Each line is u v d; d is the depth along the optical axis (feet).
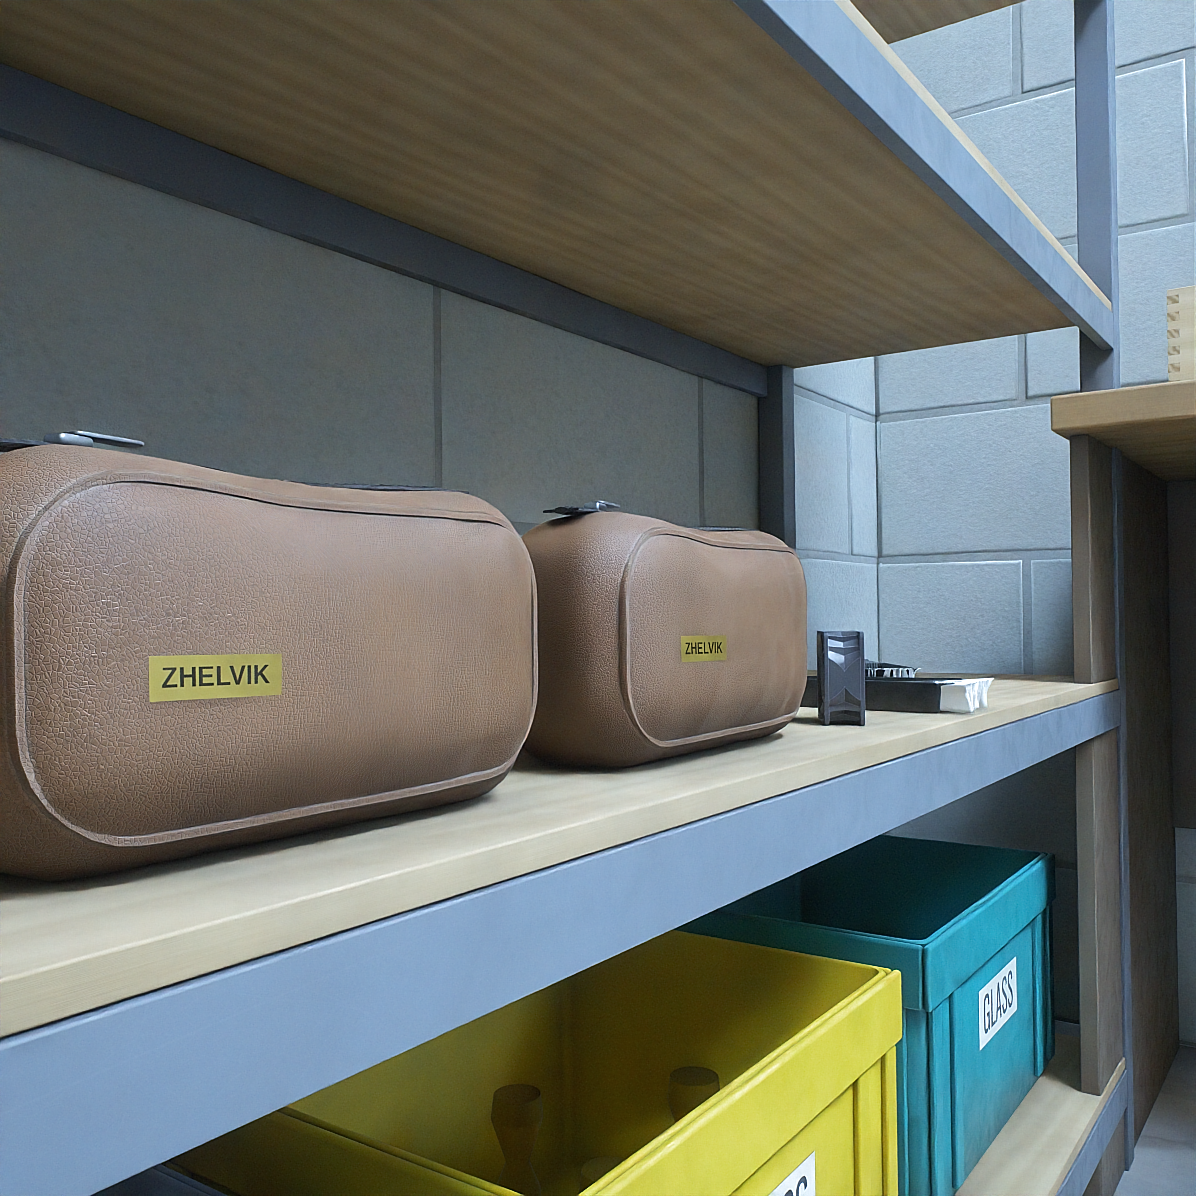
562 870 1.211
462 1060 2.736
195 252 2.451
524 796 1.439
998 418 5.428
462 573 1.269
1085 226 3.928
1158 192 5.022
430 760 1.234
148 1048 0.802
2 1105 0.717
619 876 1.302
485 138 2.406
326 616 1.095
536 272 3.343
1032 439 5.335
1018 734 2.757
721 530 2.059
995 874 3.885
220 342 2.500
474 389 3.206
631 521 1.650
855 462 5.560
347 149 2.455
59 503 0.921
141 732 0.945
